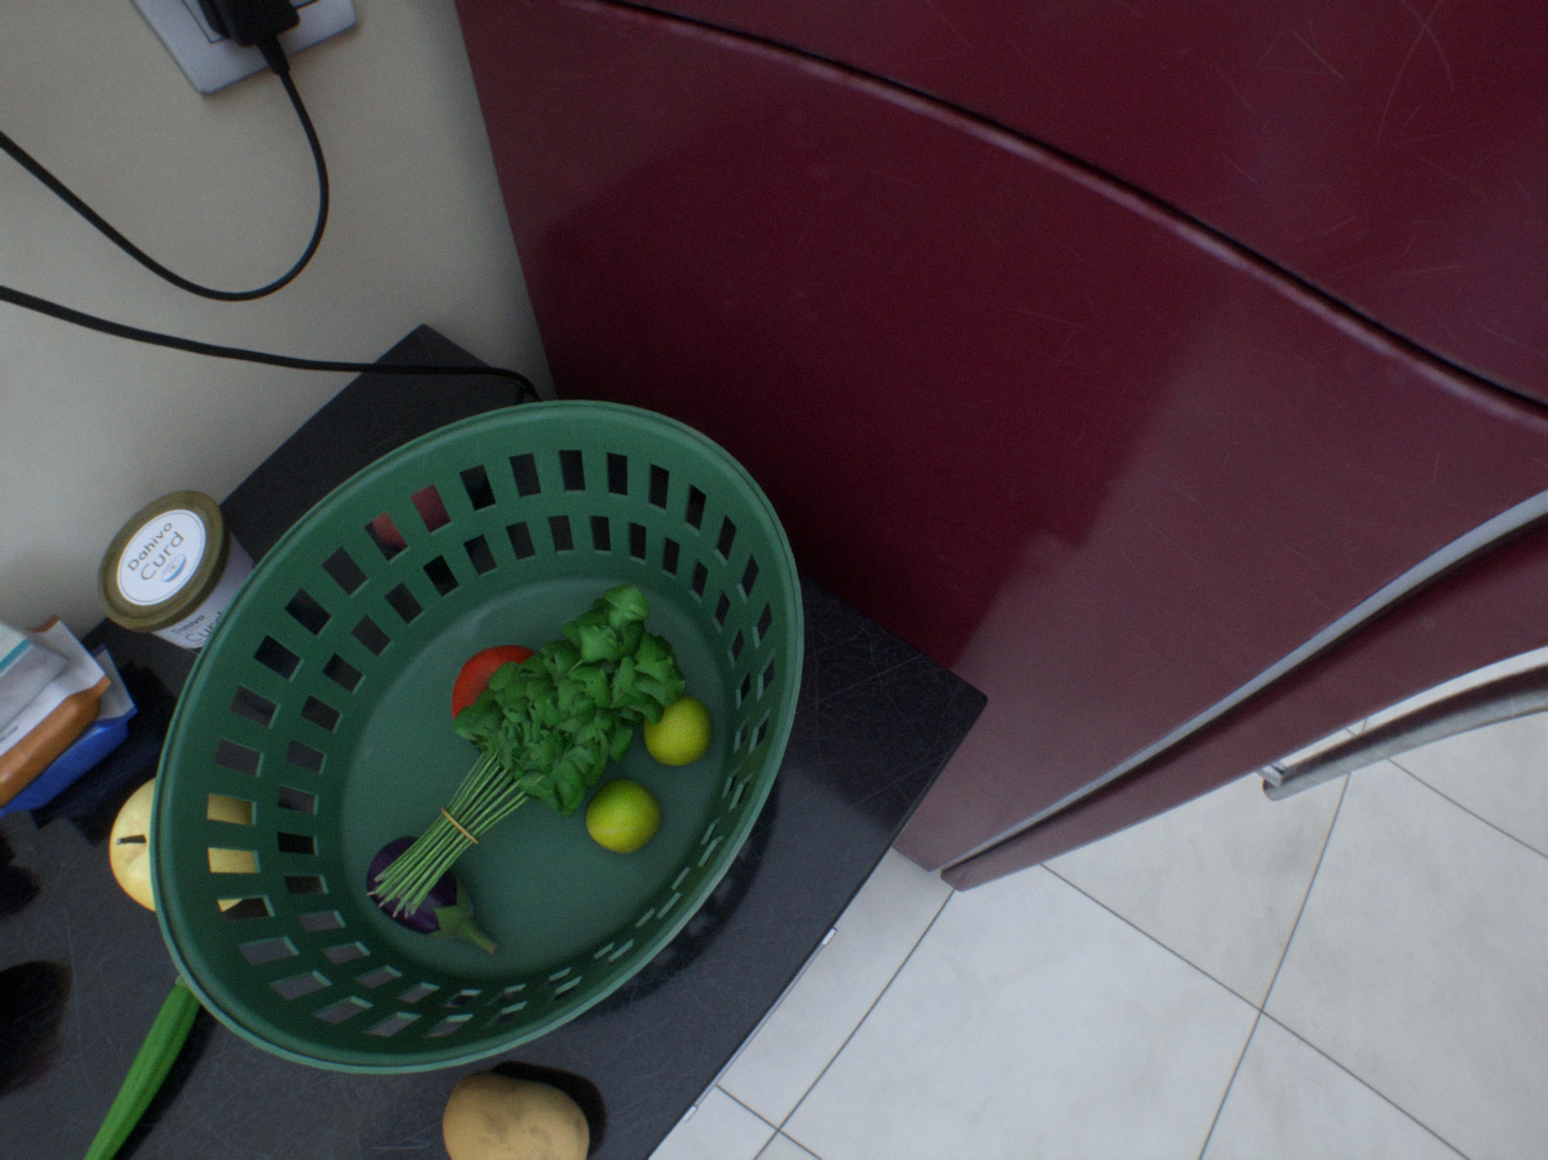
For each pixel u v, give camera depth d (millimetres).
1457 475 231
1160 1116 1011
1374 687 326
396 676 441
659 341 530
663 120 361
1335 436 256
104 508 424
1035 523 423
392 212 501
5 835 388
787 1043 1080
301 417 540
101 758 405
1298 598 326
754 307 438
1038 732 600
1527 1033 1070
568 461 523
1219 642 387
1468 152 173
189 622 388
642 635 397
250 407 491
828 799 421
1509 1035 1067
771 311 432
